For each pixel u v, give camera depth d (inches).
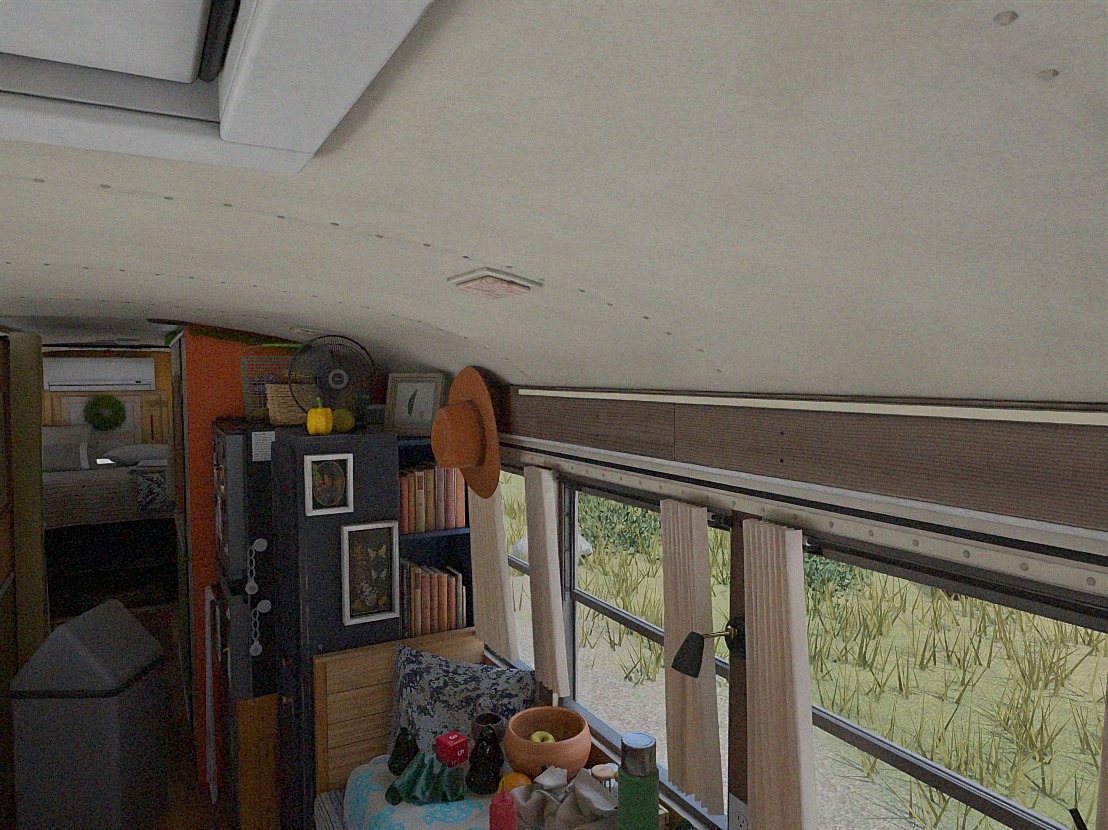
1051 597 34.49
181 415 138.03
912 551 41.94
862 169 22.48
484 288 47.66
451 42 17.80
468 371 87.09
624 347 56.99
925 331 35.12
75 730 102.33
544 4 15.80
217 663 121.16
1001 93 17.20
